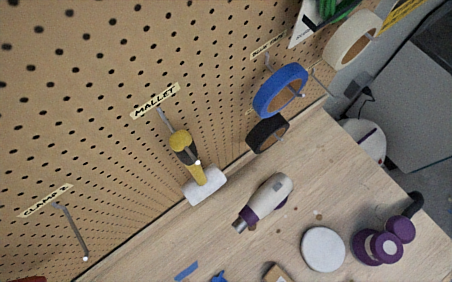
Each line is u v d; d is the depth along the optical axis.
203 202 1.012
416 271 0.917
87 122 0.311
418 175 1.928
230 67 0.417
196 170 0.506
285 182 0.808
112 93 0.300
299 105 0.881
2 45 0.194
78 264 0.713
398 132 1.660
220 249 0.956
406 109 1.509
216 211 1.000
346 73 1.069
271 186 0.805
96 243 0.672
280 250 0.950
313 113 1.116
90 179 0.414
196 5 0.278
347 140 1.079
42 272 0.593
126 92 0.313
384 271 0.919
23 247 0.449
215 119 0.537
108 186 0.471
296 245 0.954
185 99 0.407
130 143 0.406
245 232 0.973
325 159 1.055
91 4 0.211
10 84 0.219
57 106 0.267
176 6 0.263
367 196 1.004
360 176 1.029
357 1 0.368
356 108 1.850
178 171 0.639
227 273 0.930
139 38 0.265
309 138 1.085
